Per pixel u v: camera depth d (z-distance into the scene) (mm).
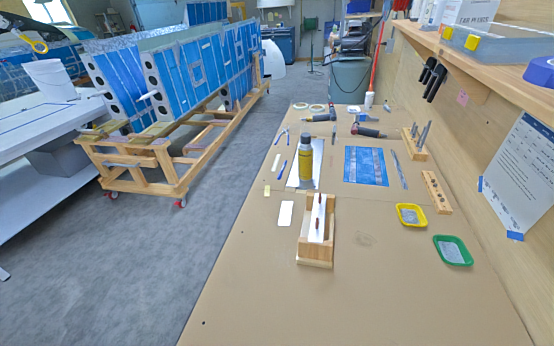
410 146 1044
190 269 1657
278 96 4472
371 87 1398
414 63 1405
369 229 737
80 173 2319
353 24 2339
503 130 631
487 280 588
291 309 562
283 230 755
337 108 1532
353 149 1118
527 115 554
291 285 609
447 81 971
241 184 2391
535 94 313
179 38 2148
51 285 1627
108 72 1963
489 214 658
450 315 531
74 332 1376
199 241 1848
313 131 1294
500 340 488
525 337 489
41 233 2024
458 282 588
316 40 6415
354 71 2337
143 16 6972
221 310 571
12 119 2068
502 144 627
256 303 579
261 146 2986
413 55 1436
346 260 656
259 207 846
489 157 677
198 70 2322
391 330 515
